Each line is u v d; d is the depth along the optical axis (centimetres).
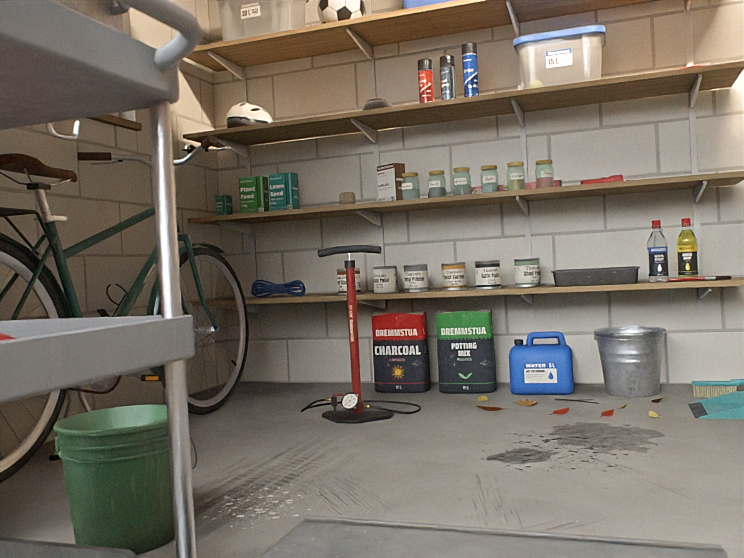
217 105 366.9
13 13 61.8
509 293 285.3
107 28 73.5
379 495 173.8
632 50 300.5
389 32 316.8
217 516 164.8
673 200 297.4
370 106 307.3
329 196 348.2
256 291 340.7
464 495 170.4
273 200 332.2
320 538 77.9
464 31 320.9
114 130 293.2
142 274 251.6
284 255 357.5
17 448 196.6
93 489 141.3
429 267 333.0
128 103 85.2
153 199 315.9
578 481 176.5
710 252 293.4
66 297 214.1
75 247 220.2
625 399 273.3
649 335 272.3
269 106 357.2
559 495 166.8
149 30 318.5
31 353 62.1
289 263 356.7
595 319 309.4
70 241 266.3
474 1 285.7
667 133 297.2
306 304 354.4
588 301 310.1
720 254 292.2
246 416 279.3
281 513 164.6
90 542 143.2
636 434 219.4
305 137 345.6
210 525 159.1
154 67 80.8
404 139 334.8
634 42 300.2
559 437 220.8
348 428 248.8
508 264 320.8
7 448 234.9
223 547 145.8
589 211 308.5
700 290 287.4
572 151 309.9
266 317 362.0
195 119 351.1
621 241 304.7
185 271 337.0
